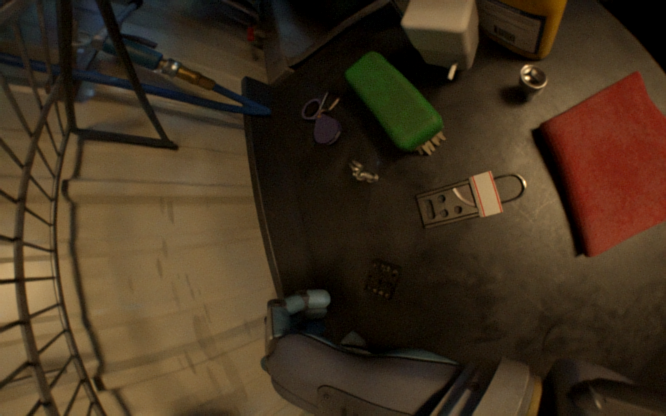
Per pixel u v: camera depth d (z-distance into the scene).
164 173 0.271
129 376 0.116
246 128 0.353
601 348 0.087
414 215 0.260
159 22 0.288
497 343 0.179
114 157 0.209
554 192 0.159
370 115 0.299
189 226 0.281
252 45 0.510
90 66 0.169
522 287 0.174
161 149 0.271
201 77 0.264
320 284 0.350
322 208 0.349
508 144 0.191
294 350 0.075
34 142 0.063
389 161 0.282
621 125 0.088
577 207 0.130
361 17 0.305
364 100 0.239
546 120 0.160
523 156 0.181
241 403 0.209
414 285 0.255
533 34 0.117
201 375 0.196
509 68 0.179
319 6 0.659
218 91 0.295
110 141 0.204
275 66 0.436
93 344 0.111
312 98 0.368
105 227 0.180
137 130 0.245
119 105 0.221
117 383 0.100
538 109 0.164
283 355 0.075
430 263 0.245
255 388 0.241
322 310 0.145
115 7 0.191
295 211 0.368
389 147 0.282
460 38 0.136
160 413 0.118
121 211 0.205
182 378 0.174
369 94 0.231
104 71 0.194
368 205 0.300
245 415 0.199
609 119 0.097
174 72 0.231
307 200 0.369
